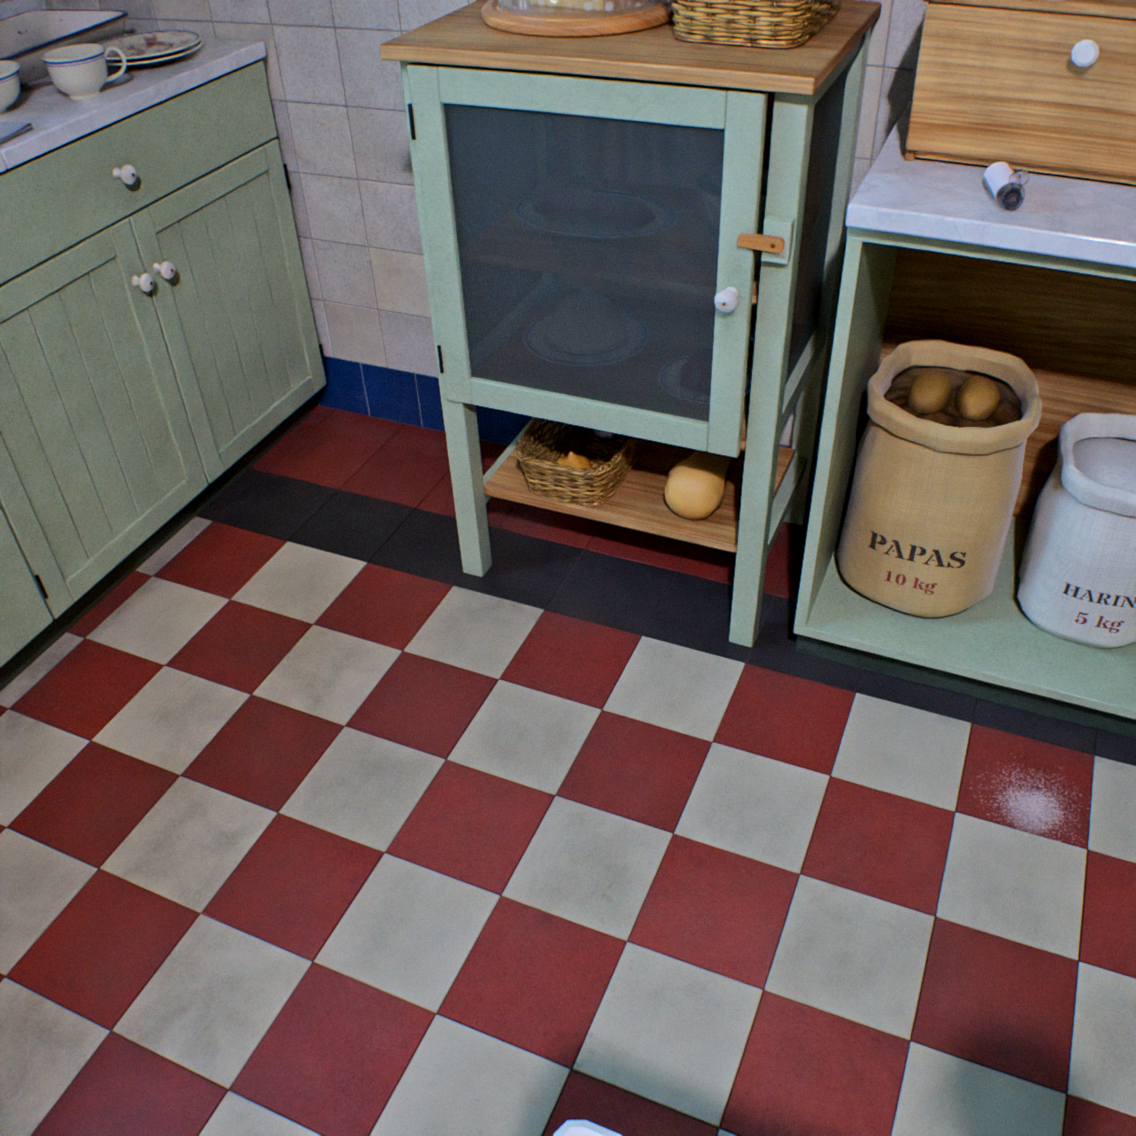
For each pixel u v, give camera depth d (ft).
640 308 5.177
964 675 5.673
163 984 4.746
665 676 6.166
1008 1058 4.357
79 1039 4.544
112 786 5.650
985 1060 4.356
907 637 5.833
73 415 6.006
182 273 6.548
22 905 5.081
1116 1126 4.115
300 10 6.550
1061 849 5.149
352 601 6.768
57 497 6.037
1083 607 5.494
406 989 4.704
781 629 6.440
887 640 5.820
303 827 5.411
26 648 6.337
